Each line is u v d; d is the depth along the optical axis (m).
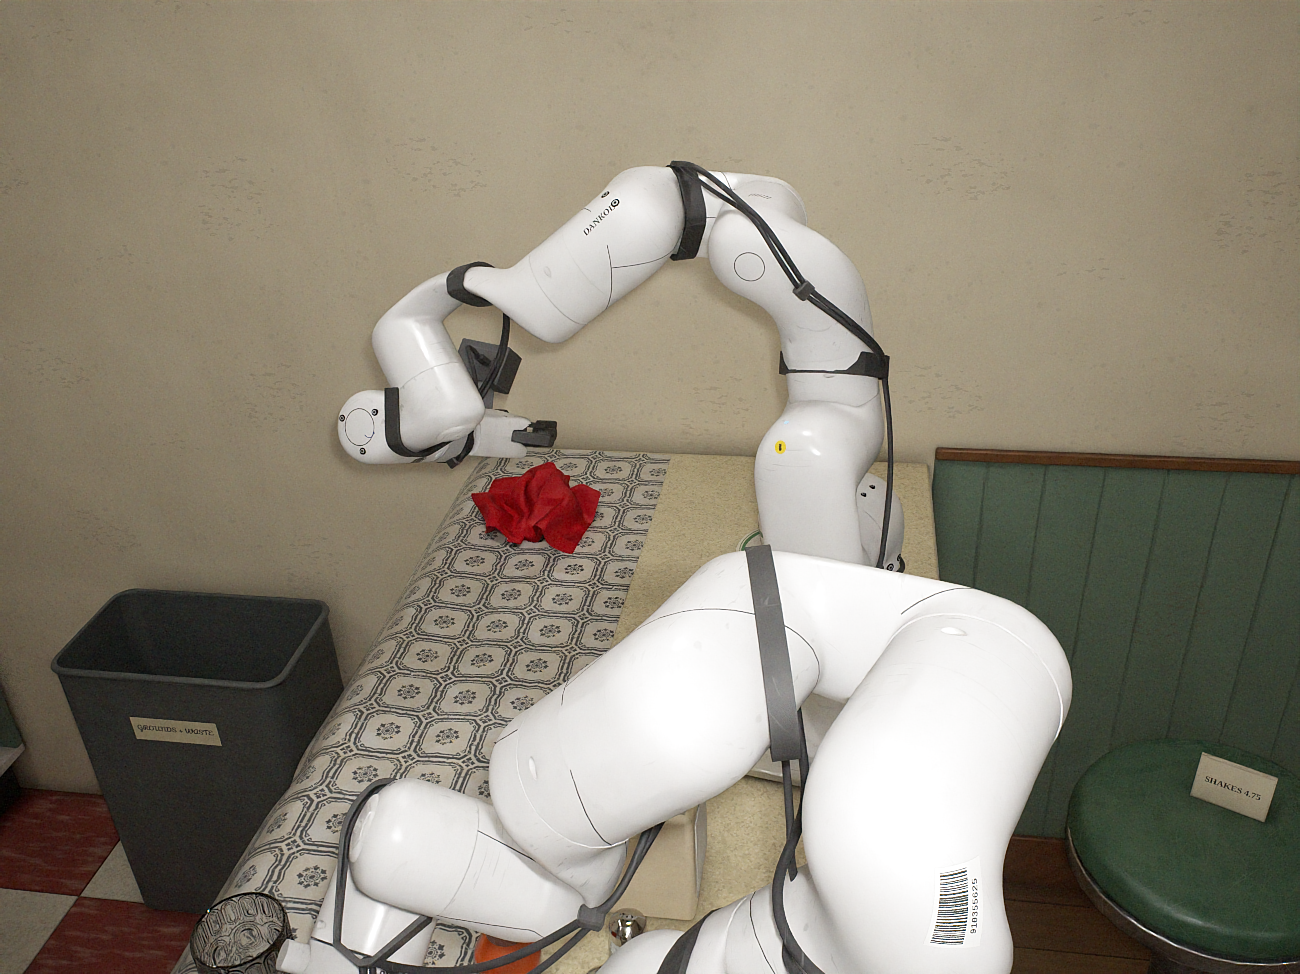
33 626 2.343
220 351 1.949
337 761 1.294
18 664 2.406
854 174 1.640
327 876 1.159
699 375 1.834
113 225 1.861
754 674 0.528
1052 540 1.882
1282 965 1.374
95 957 2.202
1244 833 1.474
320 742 1.347
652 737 0.508
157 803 2.128
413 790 0.702
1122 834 1.486
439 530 1.766
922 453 1.842
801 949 0.505
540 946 0.672
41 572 2.266
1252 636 1.914
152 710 2.006
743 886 1.132
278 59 1.685
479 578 1.600
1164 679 1.983
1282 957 1.369
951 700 0.474
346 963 0.727
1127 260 1.641
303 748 2.045
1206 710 2.002
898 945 0.442
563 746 0.552
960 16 1.516
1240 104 1.517
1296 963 1.375
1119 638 1.956
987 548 1.908
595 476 1.837
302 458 2.033
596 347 1.837
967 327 1.726
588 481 1.822
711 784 0.520
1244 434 1.743
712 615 0.542
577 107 1.653
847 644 0.572
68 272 1.918
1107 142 1.566
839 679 0.586
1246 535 1.824
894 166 1.625
